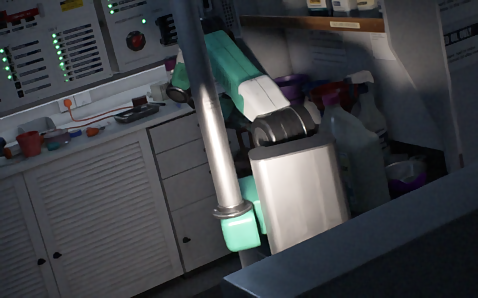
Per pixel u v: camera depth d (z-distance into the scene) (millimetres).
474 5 2608
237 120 2521
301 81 2910
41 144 4191
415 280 906
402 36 2220
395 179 2345
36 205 3987
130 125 4183
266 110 1998
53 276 4077
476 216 936
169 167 4286
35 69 4297
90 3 4382
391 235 924
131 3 4488
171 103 4433
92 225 4137
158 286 4426
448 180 1034
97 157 4104
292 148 1841
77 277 4148
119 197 4184
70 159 4034
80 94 4537
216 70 2150
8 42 4214
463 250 934
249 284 888
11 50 4227
